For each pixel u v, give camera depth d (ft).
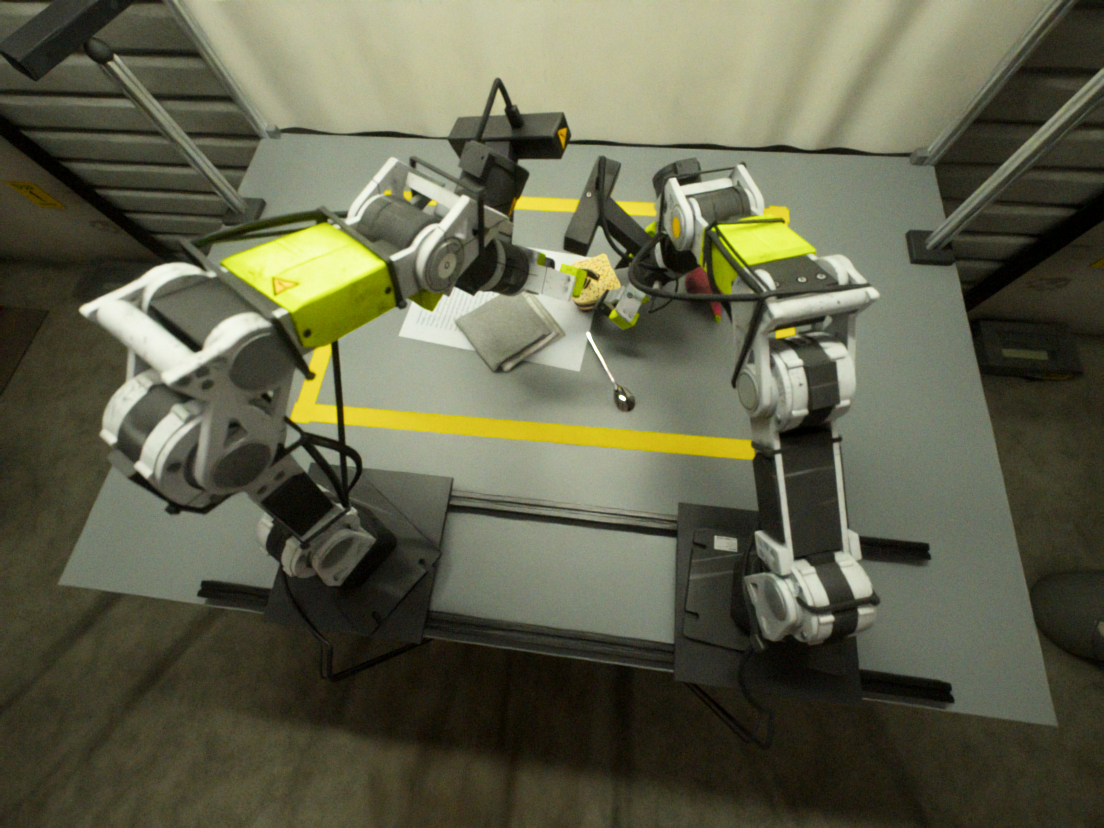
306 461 2.126
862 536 1.818
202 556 2.000
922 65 2.155
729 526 1.839
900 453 1.989
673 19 2.098
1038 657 1.699
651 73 2.328
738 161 2.615
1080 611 3.438
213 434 0.825
